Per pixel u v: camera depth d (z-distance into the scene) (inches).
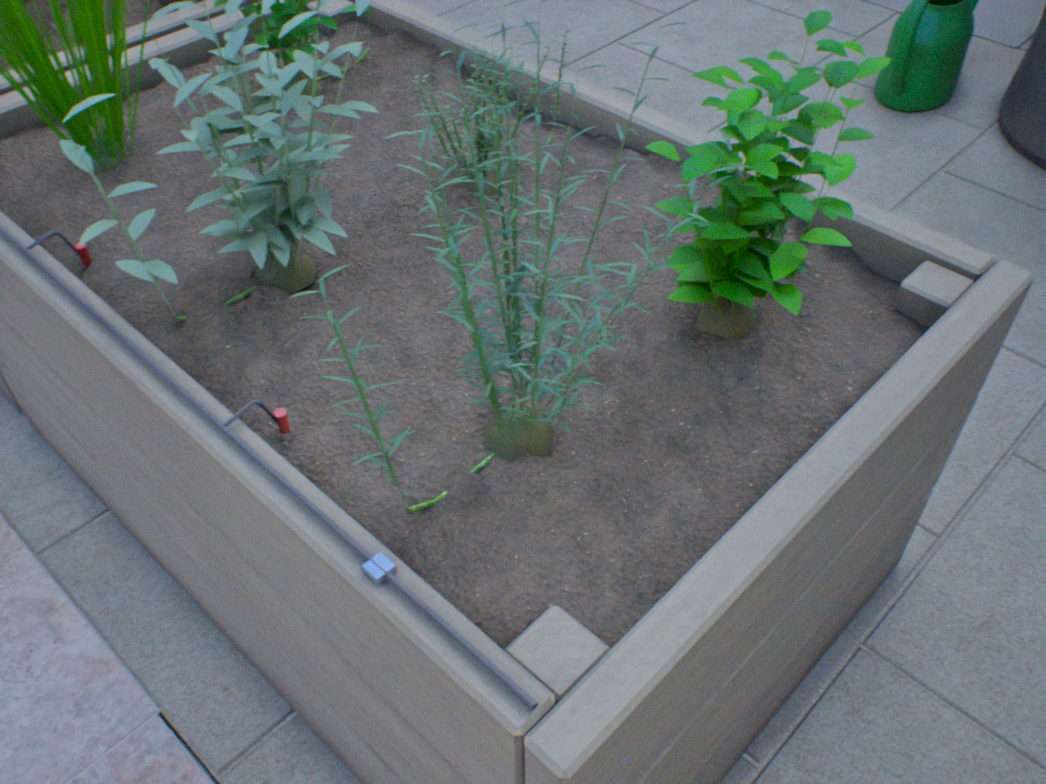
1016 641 42.73
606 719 21.67
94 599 44.64
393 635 24.17
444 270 35.40
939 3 77.07
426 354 31.80
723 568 24.55
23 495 49.12
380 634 24.97
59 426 45.35
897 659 42.14
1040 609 43.89
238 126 33.39
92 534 47.31
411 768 30.56
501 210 25.20
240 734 39.91
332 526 25.20
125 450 36.70
